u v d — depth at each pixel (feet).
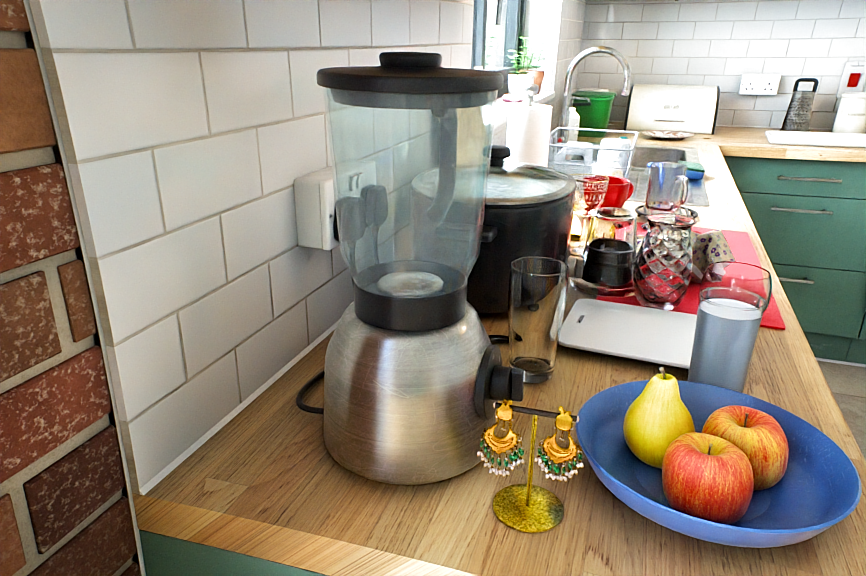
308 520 1.827
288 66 2.354
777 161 8.309
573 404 2.420
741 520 1.841
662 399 1.964
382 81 1.531
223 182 2.082
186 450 2.093
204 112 1.955
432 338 1.842
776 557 1.753
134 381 1.831
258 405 2.373
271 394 2.446
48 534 1.688
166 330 1.923
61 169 1.566
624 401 2.241
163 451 1.991
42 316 1.571
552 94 8.034
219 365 2.195
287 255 2.517
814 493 1.908
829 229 8.422
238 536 1.868
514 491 1.939
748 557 1.747
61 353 1.657
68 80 1.513
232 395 2.294
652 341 2.803
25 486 1.615
